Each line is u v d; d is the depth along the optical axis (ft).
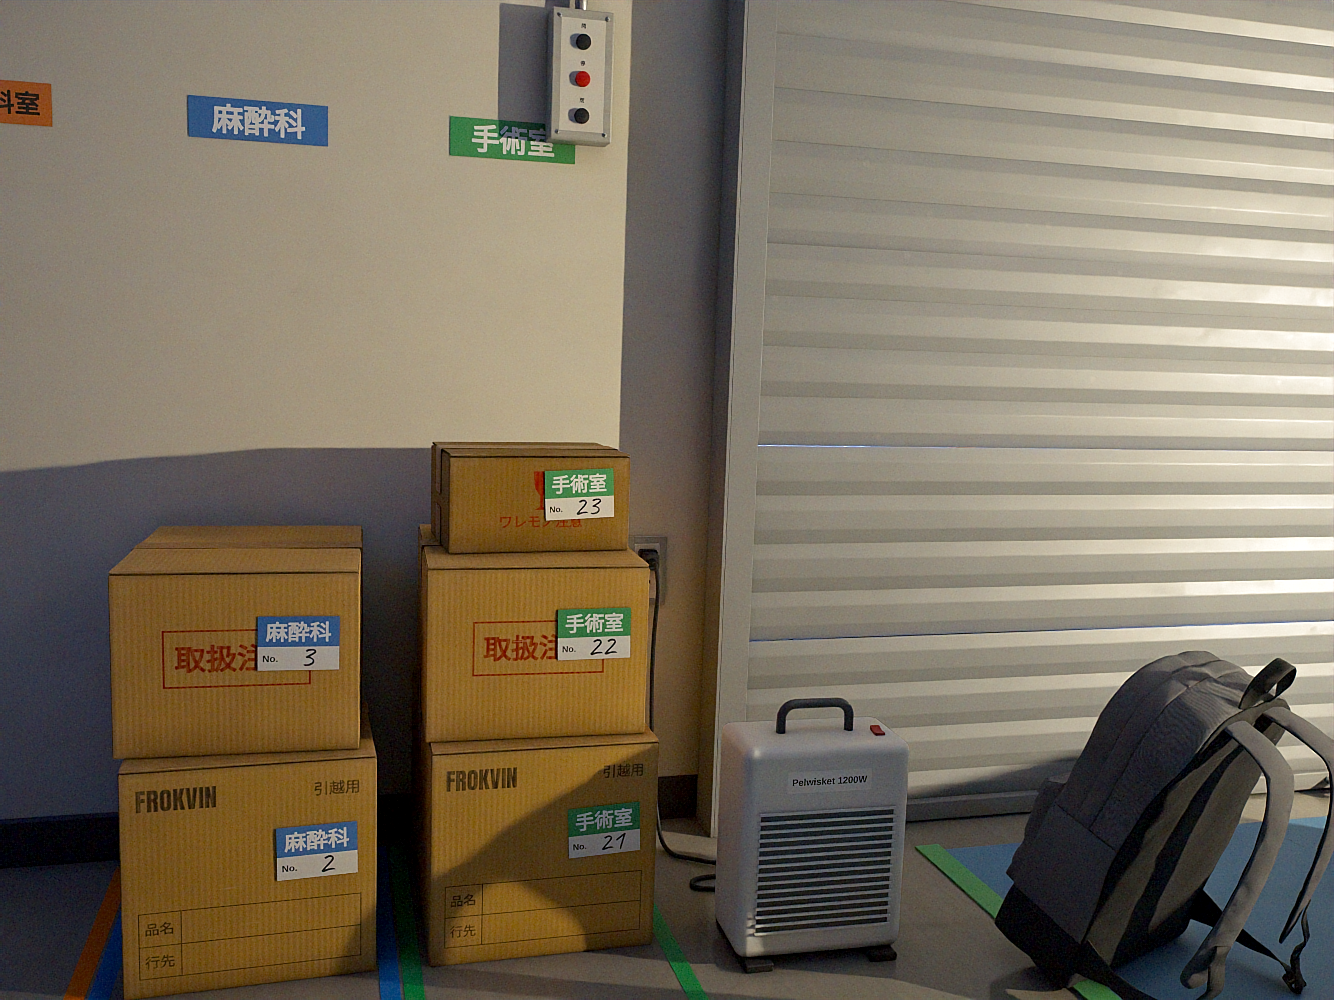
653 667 6.589
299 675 5.006
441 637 5.163
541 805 5.260
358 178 6.052
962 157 6.702
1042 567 7.100
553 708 5.317
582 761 5.284
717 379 6.563
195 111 5.813
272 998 4.950
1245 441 7.397
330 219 6.043
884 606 6.863
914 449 6.801
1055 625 7.192
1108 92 6.860
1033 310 6.909
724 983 5.184
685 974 5.243
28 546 5.883
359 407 6.203
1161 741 4.820
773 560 6.646
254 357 6.037
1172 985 5.273
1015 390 6.934
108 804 6.143
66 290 5.774
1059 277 6.905
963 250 6.773
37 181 5.680
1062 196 6.873
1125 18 6.875
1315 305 7.389
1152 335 7.117
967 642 7.013
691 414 6.674
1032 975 5.337
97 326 5.831
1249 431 7.387
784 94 6.381
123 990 4.887
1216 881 6.340
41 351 5.782
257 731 4.997
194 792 4.862
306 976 5.101
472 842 5.203
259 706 4.986
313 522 6.220
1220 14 7.014
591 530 5.593
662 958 5.376
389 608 6.382
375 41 5.986
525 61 6.187
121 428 5.921
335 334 6.124
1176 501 7.296
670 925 5.683
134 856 4.826
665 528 6.723
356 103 6.002
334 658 5.024
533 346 6.395
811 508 6.667
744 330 6.355
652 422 6.621
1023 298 6.873
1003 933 5.427
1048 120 6.797
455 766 5.138
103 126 5.721
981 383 6.866
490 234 6.258
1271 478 7.441
